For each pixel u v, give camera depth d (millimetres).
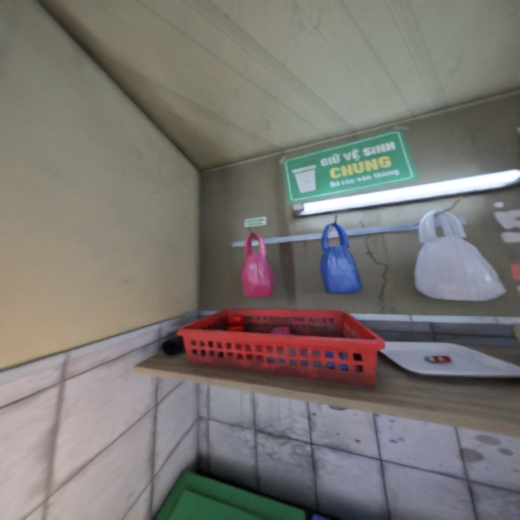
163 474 447
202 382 315
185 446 530
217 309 656
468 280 343
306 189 621
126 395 378
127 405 378
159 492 431
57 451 270
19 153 267
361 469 451
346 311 524
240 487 530
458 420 209
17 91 272
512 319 409
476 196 473
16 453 234
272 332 480
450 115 523
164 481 448
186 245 643
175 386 516
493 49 395
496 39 378
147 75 421
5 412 229
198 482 475
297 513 405
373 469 444
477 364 323
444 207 491
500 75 448
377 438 451
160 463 442
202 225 740
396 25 352
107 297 366
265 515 404
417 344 402
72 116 339
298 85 455
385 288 503
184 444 527
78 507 287
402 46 384
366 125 582
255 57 394
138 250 448
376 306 503
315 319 541
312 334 508
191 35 356
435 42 380
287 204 637
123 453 361
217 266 685
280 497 495
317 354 388
